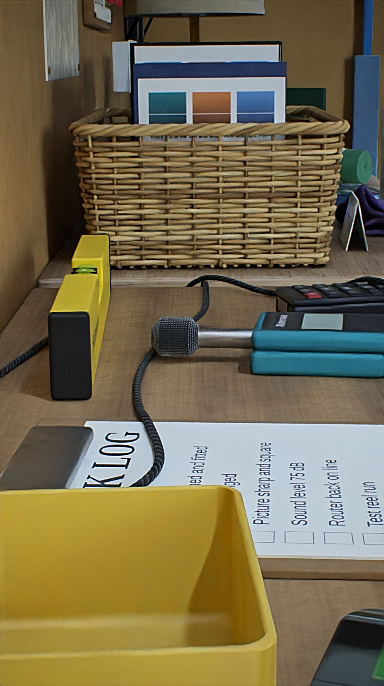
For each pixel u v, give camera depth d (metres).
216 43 1.051
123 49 1.956
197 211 1.026
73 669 0.274
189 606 0.388
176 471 0.523
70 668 0.274
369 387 0.670
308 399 0.648
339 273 1.021
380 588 0.418
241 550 0.344
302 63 2.923
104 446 0.557
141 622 0.386
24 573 0.382
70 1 1.292
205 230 1.034
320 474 0.517
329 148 1.087
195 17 1.888
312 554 0.434
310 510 0.476
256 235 1.036
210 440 0.564
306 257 1.043
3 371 0.699
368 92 2.884
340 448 0.551
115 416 0.621
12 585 0.383
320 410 0.628
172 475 0.518
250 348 0.721
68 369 0.645
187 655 0.274
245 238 1.036
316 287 0.852
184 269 1.048
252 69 1.029
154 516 0.380
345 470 0.522
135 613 0.387
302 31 2.905
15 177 0.908
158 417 0.619
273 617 0.397
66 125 1.264
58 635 0.380
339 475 0.516
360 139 2.911
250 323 0.834
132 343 0.779
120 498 0.378
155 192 1.022
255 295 0.931
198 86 1.031
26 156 0.967
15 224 0.906
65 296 0.683
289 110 1.334
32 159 1.002
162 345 0.720
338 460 0.535
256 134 1.002
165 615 0.388
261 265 1.047
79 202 1.394
